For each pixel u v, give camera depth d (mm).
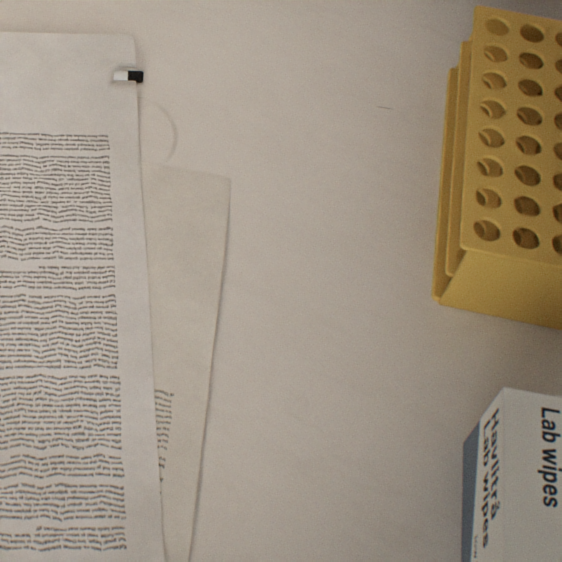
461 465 815
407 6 1025
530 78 899
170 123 951
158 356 842
